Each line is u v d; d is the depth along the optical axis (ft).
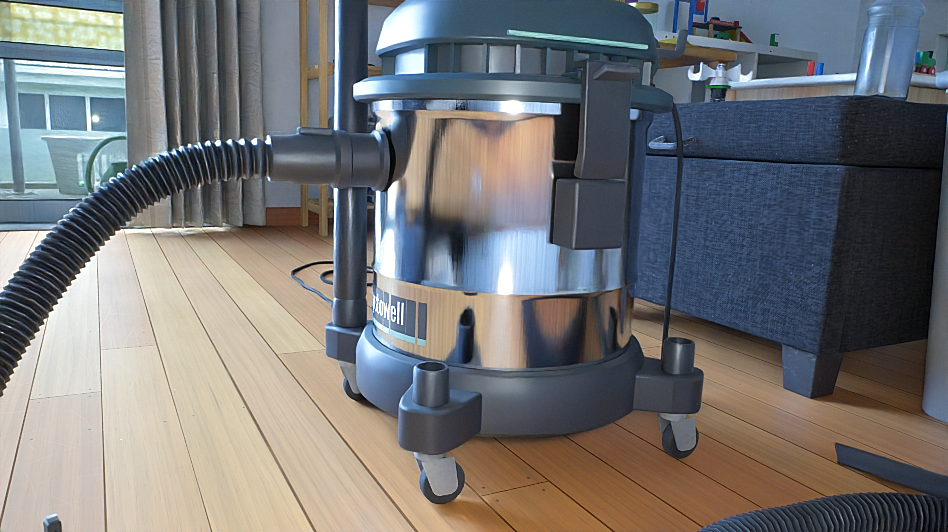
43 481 2.251
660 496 2.309
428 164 2.220
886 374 3.682
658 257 3.981
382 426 2.777
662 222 3.938
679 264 3.839
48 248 1.907
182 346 3.691
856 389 3.430
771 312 3.329
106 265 5.728
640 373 2.468
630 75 2.007
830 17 12.274
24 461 2.378
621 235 2.150
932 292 3.072
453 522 2.104
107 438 2.576
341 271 2.864
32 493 2.176
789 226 3.215
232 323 4.165
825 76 5.012
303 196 8.480
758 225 3.367
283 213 8.531
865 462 2.523
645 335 4.254
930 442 2.829
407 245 2.317
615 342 2.426
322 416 2.852
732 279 3.523
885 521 2.061
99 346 3.637
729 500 2.300
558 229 2.148
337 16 2.703
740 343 4.160
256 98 7.753
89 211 1.988
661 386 2.449
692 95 10.920
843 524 2.009
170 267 5.748
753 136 3.370
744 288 3.461
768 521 1.943
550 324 2.251
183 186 2.134
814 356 3.214
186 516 2.081
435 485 2.152
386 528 2.058
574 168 2.177
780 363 3.800
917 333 3.414
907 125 3.097
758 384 3.447
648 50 2.327
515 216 2.170
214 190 7.736
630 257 2.430
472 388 2.228
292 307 4.598
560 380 2.255
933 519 2.053
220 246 6.867
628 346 2.556
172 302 4.607
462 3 2.101
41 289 1.859
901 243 3.227
